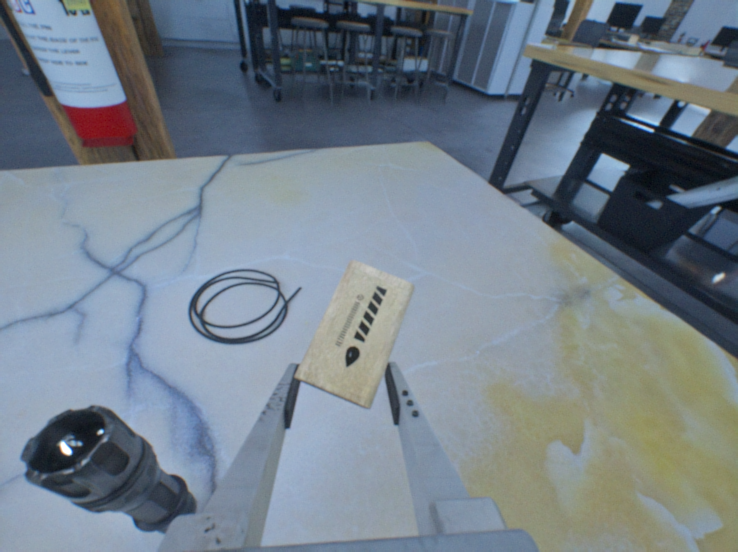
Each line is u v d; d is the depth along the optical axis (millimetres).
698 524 274
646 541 260
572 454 305
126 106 767
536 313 440
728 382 390
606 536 260
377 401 322
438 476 86
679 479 299
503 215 631
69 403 288
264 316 381
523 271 506
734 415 357
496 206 656
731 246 1518
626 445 317
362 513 253
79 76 668
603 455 308
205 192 570
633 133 1588
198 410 296
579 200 1701
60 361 315
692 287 1256
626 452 312
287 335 367
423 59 4356
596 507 274
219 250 461
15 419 273
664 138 1479
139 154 923
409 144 859
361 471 274
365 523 248
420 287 452
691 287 1259
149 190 554
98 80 691
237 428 288
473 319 418
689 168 1439
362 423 304
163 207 523
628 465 303
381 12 3333
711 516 279
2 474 245
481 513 73
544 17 4241
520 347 393
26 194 507
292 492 258
